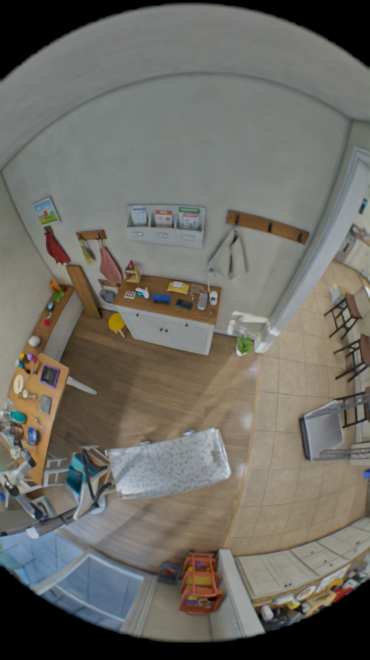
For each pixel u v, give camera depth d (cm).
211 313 150.4
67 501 109.4
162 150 74.6
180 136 66.1
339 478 118.4
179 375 205.7
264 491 132.1
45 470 85.9
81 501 63.6
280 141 55.0
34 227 131.5
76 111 41.8
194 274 159.6
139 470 83.2
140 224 120.7
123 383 198.9
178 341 195.7
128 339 228.7
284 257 119.2
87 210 116.0
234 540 99.2
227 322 211.3
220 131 60.1
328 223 73.0
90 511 101.4
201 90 39.7
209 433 96.5
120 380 200.6
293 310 138.7
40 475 74.9
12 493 30.5
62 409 174.6
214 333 233.7
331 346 220.3
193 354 219.2
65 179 88.6
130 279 169.6
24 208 106.8
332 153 45.7
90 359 212.6
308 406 179.5
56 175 83.7
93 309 231.6
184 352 220.5
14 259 128.3
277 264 126.6
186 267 154.5
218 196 95.6
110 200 107.8
